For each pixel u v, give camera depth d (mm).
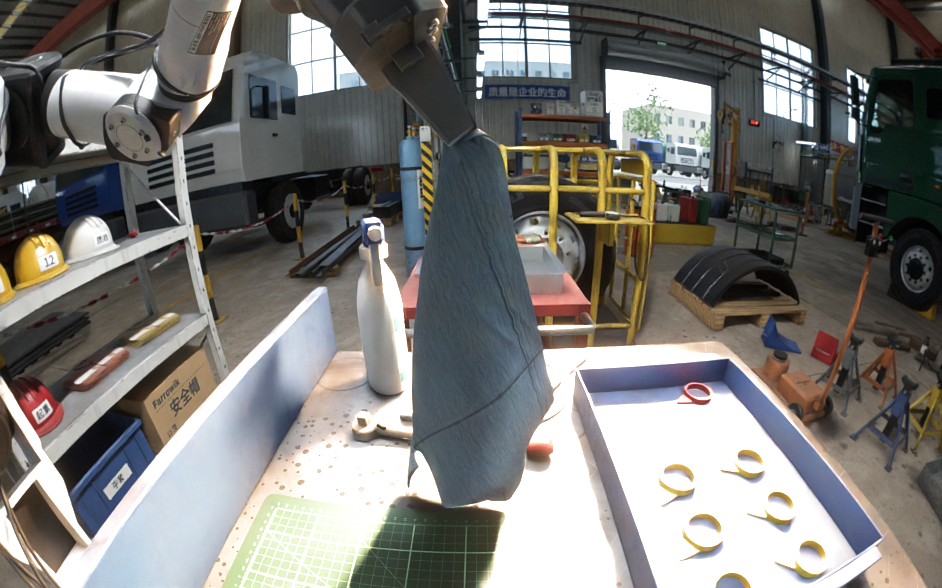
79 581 104
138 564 162
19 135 199
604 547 287
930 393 920
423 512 337
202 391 1482
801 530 235
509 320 242
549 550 290
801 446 308
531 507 341
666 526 292
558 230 2275
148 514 190
